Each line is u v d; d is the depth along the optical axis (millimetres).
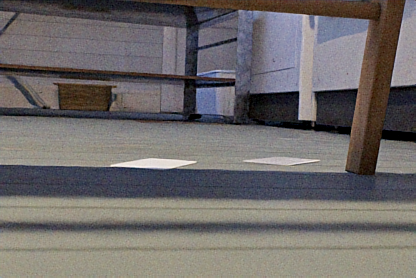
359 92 502
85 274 174
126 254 199
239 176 449
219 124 2003
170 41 4709
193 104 2624
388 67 477
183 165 512
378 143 496
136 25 4750
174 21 2395
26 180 374
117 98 4733
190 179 417
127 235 228
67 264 184
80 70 1859
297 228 257
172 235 232
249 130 1520
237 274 181
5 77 4574
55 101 4639
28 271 174
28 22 4585
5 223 241
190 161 552
